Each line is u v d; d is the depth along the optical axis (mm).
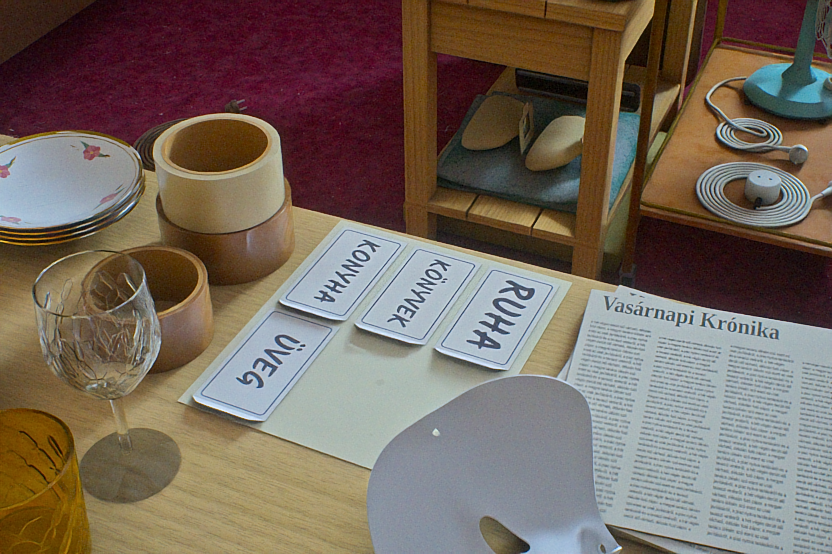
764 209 1933
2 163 977
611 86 1834
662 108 2379
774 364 805
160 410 788
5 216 921
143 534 705
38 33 2566
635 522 696
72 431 773
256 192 858
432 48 1940
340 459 752
